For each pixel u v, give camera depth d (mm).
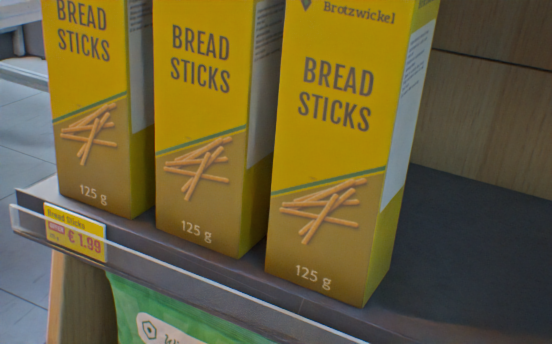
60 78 485
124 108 466
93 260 507
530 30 550
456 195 588
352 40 364
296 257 441
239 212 453
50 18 467
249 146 435
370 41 359
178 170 466
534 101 570
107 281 685
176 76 435
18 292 1706
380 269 448
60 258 616
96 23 449
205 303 470
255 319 457
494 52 570
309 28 373
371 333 413
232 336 514
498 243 520
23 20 1385
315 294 443
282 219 435
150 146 503
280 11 421
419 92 406
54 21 466
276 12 416
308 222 426
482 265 490
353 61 368
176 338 539
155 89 448
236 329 509
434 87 606
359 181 395
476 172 619
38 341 1553
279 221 437
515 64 570
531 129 580
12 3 1337
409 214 550
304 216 425
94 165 504
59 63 480
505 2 551
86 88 477
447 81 599
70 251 515
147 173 509
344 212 409
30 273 1779
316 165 406
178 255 469
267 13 406
